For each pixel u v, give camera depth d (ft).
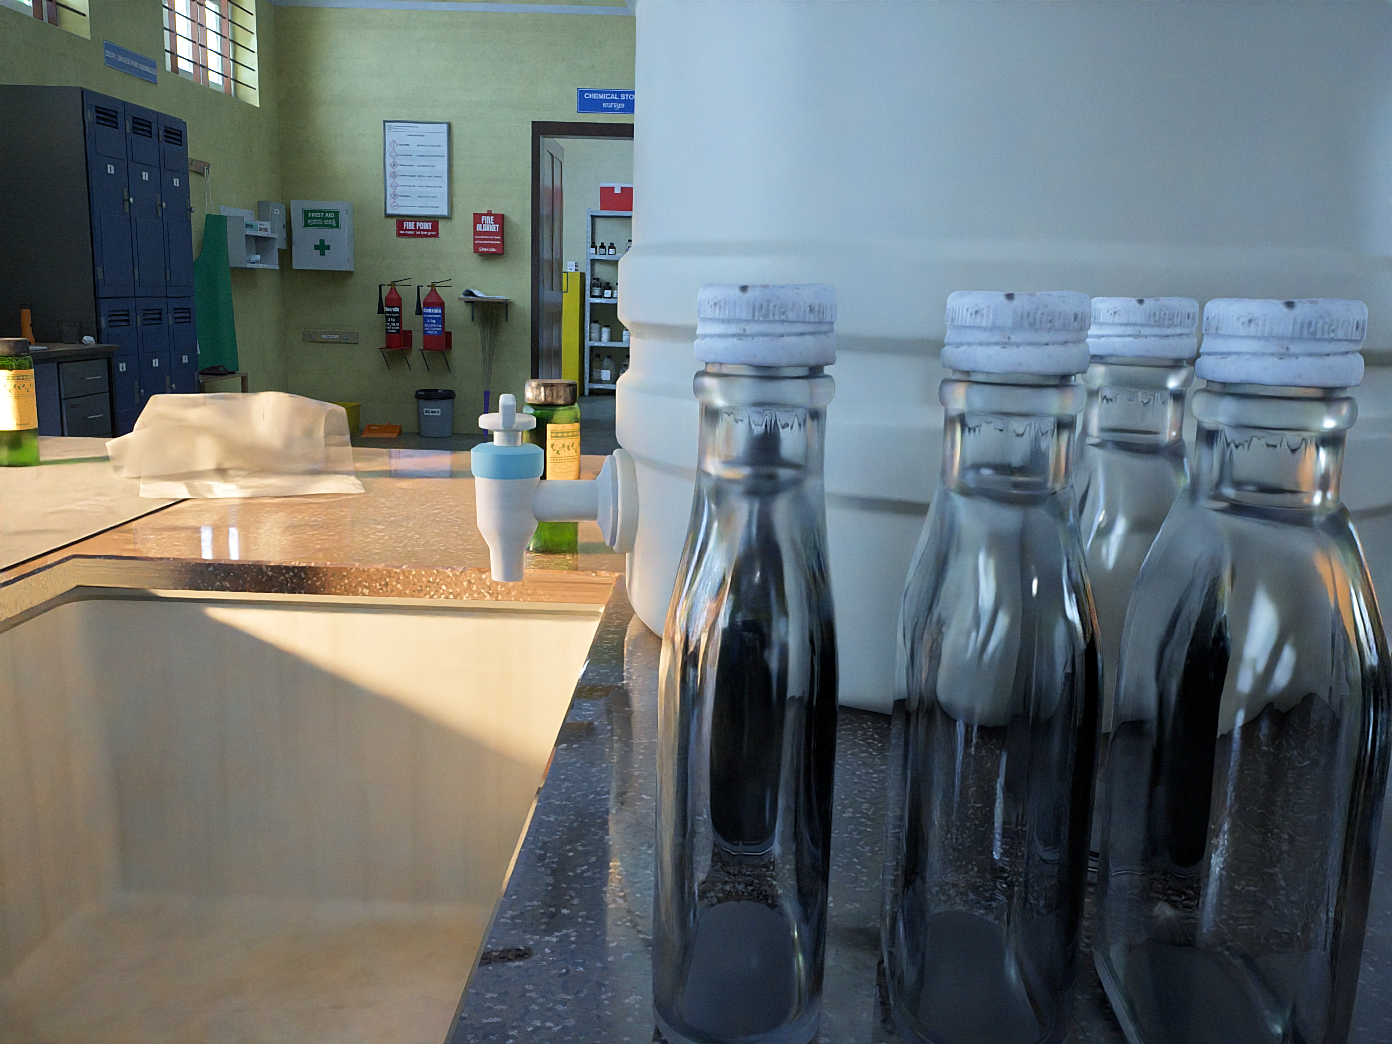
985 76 1.263
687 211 1.527
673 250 1.541
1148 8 1.225
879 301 1.325
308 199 27.400
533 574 2.173
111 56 19.645
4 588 1.971
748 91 1.413
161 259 18.484
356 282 27.726
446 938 2.260
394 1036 1.977
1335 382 0.713
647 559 1.700
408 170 27.189
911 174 1.307
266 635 2.218
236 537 2.370
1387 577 1.507
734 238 1.454
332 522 2.544
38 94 16.177
